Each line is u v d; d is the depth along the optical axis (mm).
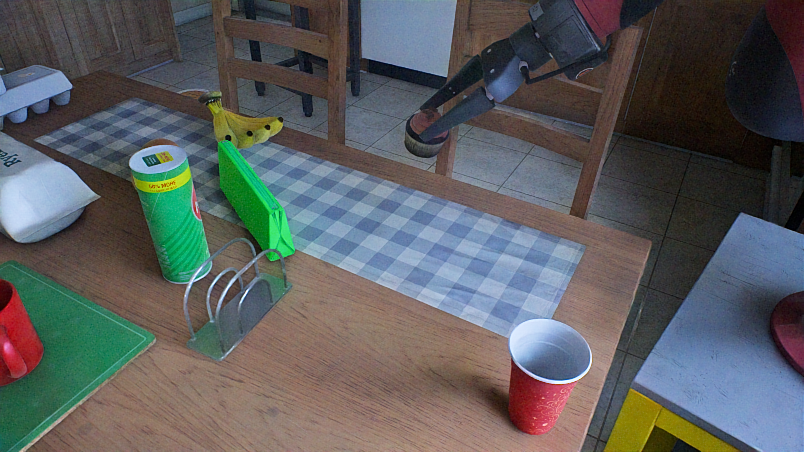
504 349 686
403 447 578
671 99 2521
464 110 734
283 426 594
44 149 1054
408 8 2950
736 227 898
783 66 516
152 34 3215
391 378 647
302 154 1058
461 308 740
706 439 623
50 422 585
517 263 816
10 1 2530
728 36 2289
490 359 673
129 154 1044
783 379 656
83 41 2875
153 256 812
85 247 825
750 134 2431
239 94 3083
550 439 589
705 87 2427
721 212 2263
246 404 615
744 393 639
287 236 796
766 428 603
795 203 1674
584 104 1198
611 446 724
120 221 878
